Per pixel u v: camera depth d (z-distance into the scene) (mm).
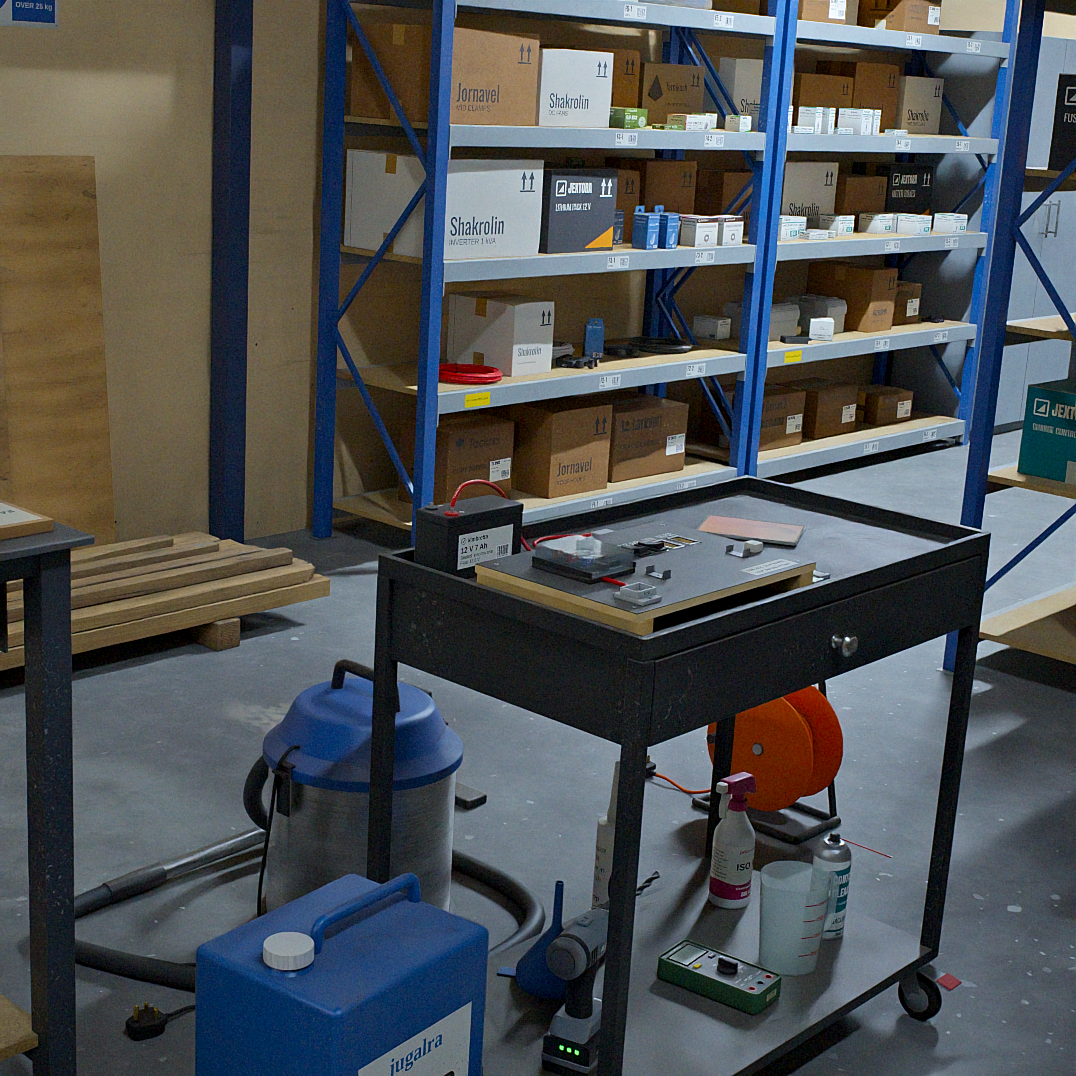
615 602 2235
